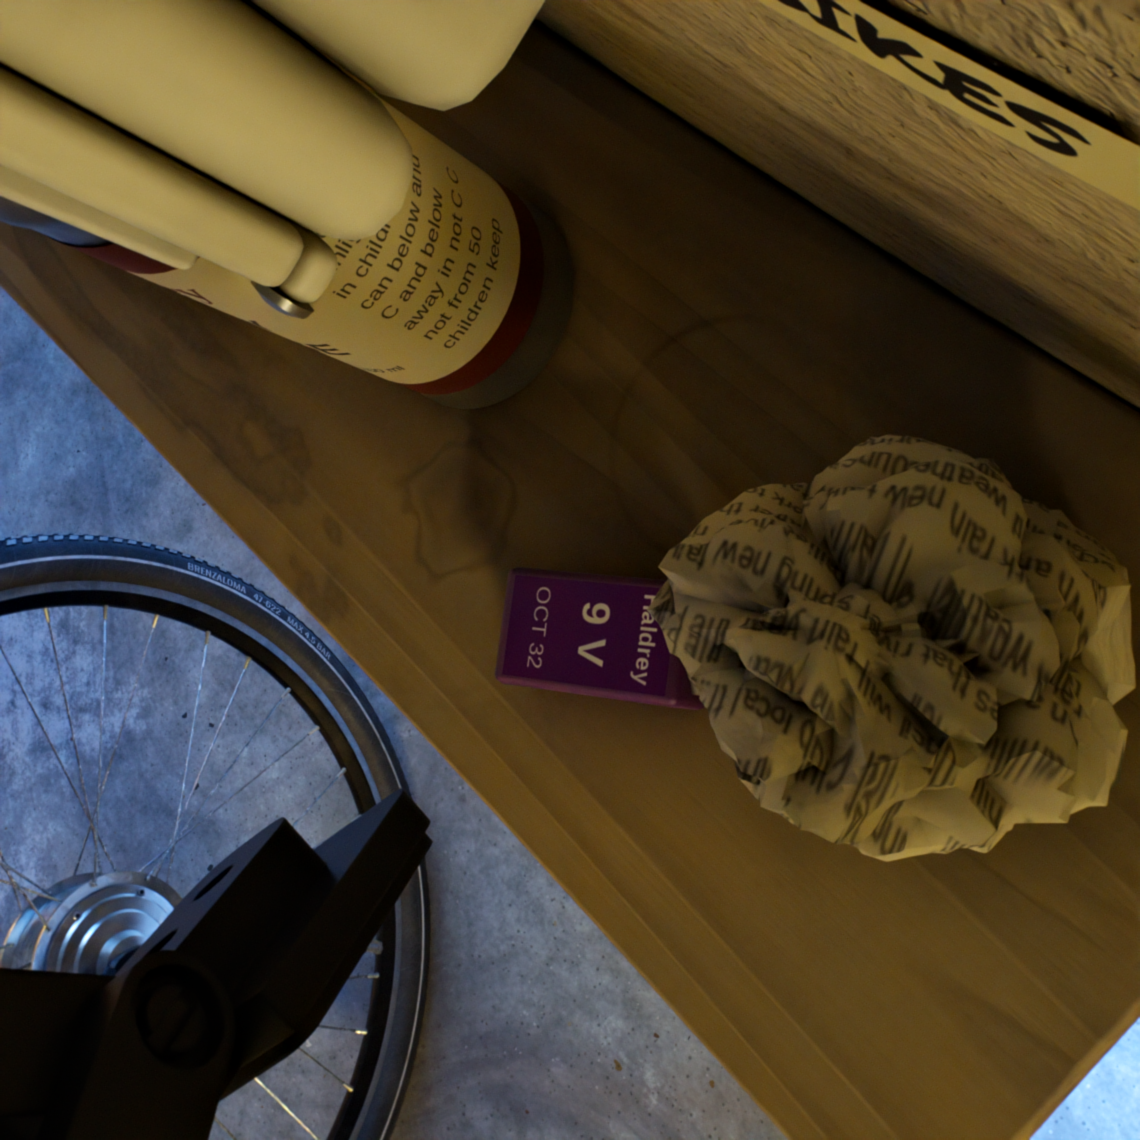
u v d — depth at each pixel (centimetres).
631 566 31.0
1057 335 24.2
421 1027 138.3
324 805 151.1
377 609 34.5
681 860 29.5
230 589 127.7
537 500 32.5
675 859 29.6
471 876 140.5
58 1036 12.1
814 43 15.6
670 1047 127.5
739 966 28.6
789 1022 27.9
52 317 41.8
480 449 33.5
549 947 135.0
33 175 7.8
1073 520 26.4
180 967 12.8
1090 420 26.5
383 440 35.0
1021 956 25.9
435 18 8.5
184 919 14.7
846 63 15.5
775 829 28.5
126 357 40.1
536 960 135.5
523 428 32.9
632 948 29.8
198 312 38.9
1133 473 26.0
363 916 14.5
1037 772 21.1
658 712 30.2
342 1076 145.3
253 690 158.3
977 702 20.9
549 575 30.1
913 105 15.2
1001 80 11.6
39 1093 11.7
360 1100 132.5
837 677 21.1
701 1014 28.9
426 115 35.6
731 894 28.9
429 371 30.9
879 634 21.5
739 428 30.1
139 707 166.9
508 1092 135.3
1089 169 12.4
